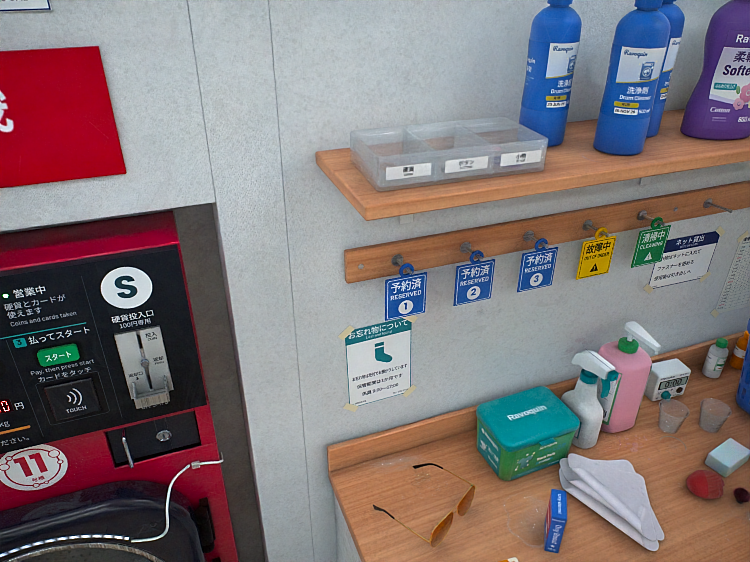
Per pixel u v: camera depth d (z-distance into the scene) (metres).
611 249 1.117
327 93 0.839
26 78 0.697
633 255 1.232
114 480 0.990
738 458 1.173
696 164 0.859
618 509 1.045
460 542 1.044
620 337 1.348
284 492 1.194
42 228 0.873
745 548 1.035
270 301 0.969
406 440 1.216
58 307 0.803
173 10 0.722
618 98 0.822
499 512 1.098
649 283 1.292
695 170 1.179
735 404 1.351
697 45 1.033
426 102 0.900
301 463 1.172
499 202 1.041
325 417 1.136
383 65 0.849
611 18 0.946
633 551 1.030
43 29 0.684
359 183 0.760
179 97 0.772
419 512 1.098
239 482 1.253
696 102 0.909
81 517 0.931
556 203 1.089
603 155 0.857
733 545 1.040
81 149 0.754
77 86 0.719
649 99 0.818
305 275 0.969
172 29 0.732
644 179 1.133
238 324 0.968
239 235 0.894
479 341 1.189
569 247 1.155
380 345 1.098
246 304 0.955
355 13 0.801
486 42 0.889
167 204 0.832
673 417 1.315
